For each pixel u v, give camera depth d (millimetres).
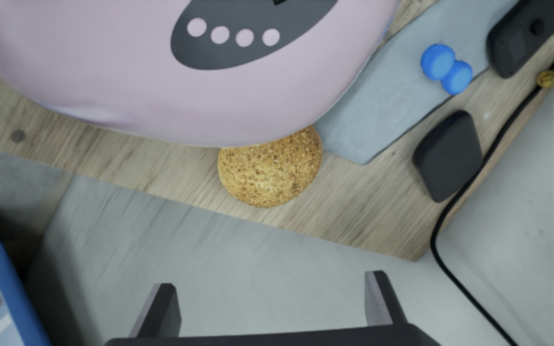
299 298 703
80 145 318
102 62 189
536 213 510
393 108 420
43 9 172
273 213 434
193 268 874
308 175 371
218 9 192
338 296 660
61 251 1252
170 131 232
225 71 210
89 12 175
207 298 831
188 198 384
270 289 743
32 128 296
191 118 225
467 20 401
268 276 752
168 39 191
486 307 523
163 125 226
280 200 376
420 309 577
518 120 523
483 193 559
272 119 243
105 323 1031
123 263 1032
